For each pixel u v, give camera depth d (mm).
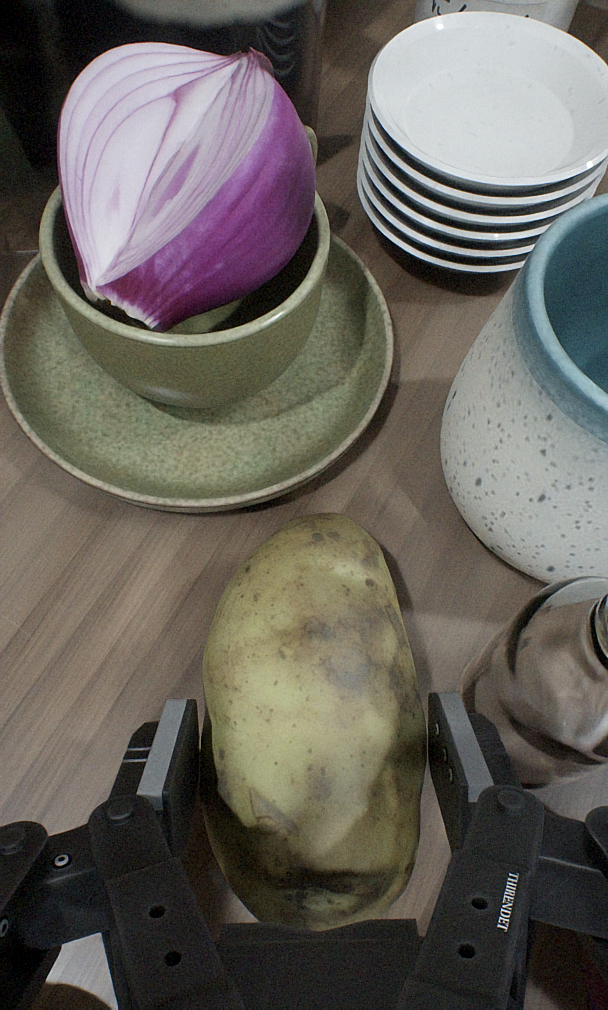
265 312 273
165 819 152
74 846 143
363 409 258
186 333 269
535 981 194
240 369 223
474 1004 97
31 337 270
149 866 125
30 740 215
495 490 203
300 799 165
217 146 198
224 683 179
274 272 215
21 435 260
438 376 279
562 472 182
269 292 273
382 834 168
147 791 151
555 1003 192
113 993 189
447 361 283
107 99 202
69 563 239
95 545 242
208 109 213
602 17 384
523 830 136
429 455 264
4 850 134
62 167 199
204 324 271
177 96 209
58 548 241
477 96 282
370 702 179
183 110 211
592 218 192
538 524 198
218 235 192
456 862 123
